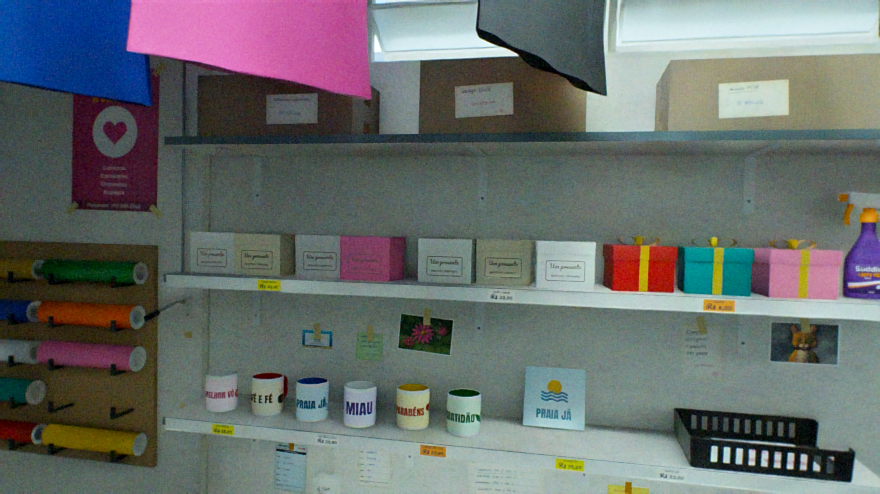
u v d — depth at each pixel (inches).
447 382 64.79
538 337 62.61
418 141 54.50
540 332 62.55
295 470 68.80
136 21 37.14
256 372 69.50
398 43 69.27
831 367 56.94
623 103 60.12
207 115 59.38
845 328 56.59
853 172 56.04
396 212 65.40
